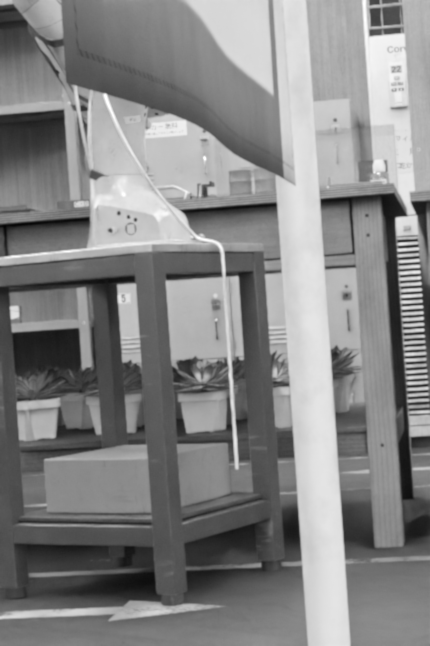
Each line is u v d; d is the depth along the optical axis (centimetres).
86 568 321.5
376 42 540.6
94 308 320.9
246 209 325.2
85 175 590.5
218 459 299.4
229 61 58.2
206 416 334.3
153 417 272.2
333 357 372.2
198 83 47.5
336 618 81.1
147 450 273.1
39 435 347.1
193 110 46.2
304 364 80.8
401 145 539.8
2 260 288.2
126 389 349.2
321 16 576.6
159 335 271.6
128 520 278.2
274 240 324.4
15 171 594.5
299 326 80.8
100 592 291.5
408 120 539.4
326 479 81.0
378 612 254.5
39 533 286.5
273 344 535.9
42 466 333.5
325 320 81.3
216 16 54.8
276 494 303.0
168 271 275.5
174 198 542.0
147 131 541.2
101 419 321.1
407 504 389.6
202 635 245.6
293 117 80.5
